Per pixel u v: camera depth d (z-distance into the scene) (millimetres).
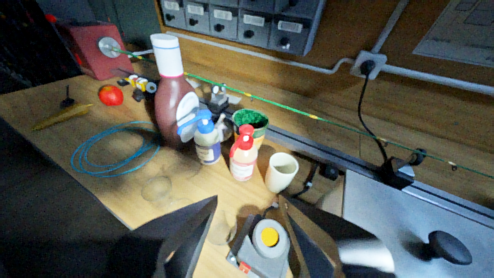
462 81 423
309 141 404
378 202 193
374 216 179
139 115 473
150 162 353
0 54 1717
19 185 1157
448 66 428
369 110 581
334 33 502
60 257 886
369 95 554
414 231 171
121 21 962
